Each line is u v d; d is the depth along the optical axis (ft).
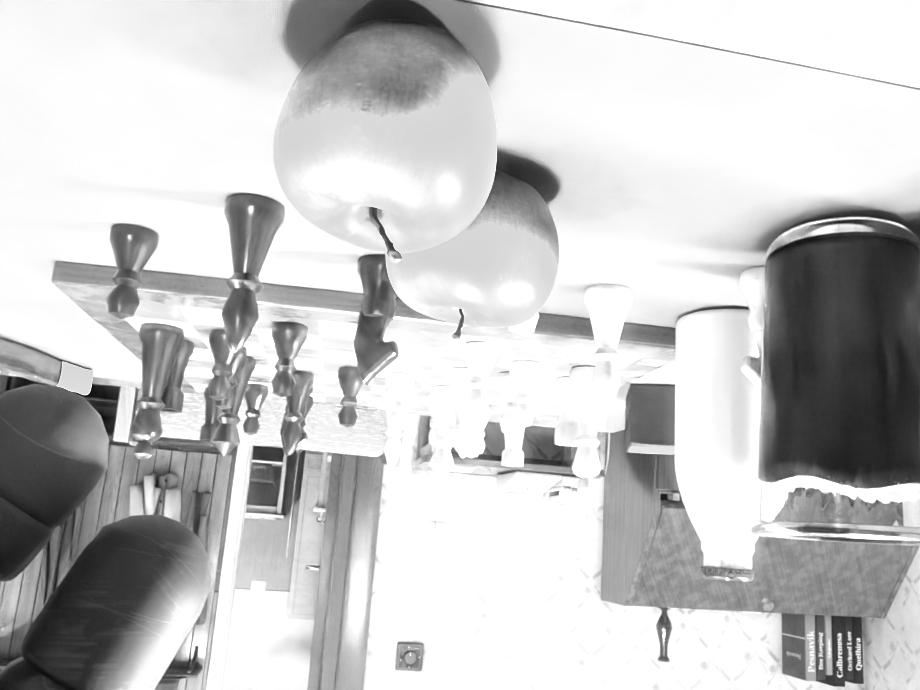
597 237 1.235
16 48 0.827
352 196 0.700
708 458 1.470
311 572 29.786
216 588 16.623
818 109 0.839
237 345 1.139
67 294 1.593
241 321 1.136
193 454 17.066
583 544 8.976
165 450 16.976
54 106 0.943
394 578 8.510
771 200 1.063
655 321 1.665
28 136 1.024
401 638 8.391
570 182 1.054
